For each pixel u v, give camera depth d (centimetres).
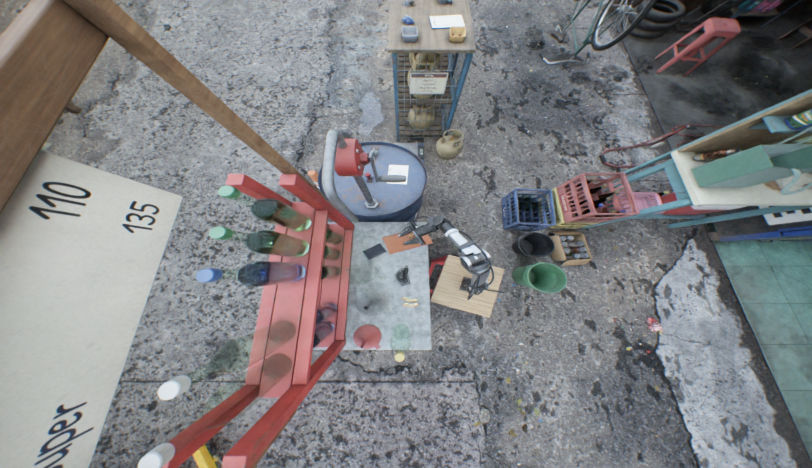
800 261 181.3
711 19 208.9
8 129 15.8
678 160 120.6
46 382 18.6
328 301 97.2
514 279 173.7
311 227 70.1
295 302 63.0
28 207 17.7
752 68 250.1
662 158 130.4
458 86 151.9
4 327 16.7
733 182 108.0
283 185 51.0
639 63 252.4
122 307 23.6
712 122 226.1
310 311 62.3
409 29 126.6
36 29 17.0
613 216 161.5
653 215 168.6
